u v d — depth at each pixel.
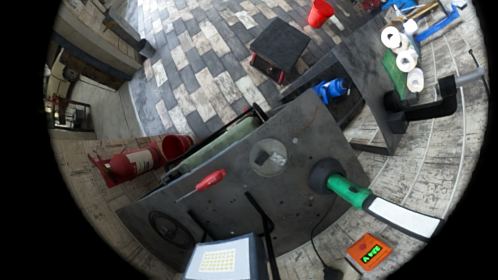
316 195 0.231
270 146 0.250
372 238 0.068
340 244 0.124
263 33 0.806
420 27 0.655
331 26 1.477
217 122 1.034
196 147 0.608
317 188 0.209
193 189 0.203
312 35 1.382
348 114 0.652
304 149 0.258
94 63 0.422
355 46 0.313
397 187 0.159
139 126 0.889
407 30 0.321
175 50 1.134
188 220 0.172
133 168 0.308
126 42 0.779
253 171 0.234
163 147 0.731
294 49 0.805
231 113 1.069
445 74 0.187
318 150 0.260
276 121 0.265
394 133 0.257
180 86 1.059
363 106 0.738
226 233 0.177
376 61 0.316
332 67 0.726
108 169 0.175
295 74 1.229
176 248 0.116
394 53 0.353
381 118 0.270
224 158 0.233
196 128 0.995
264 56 0.787
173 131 0.952
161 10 1.241
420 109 0.175
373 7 1.737
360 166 0.260
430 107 0.142
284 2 1.471
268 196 0.222
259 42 0.785
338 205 0.226
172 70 1.082
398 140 0.263
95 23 0.295
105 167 0.166
